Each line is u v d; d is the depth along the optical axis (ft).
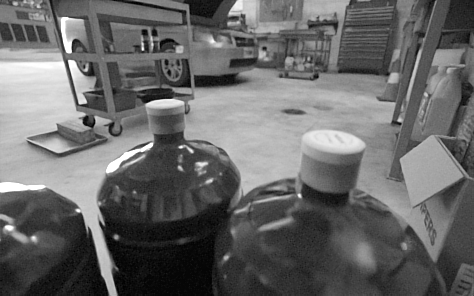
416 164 1.522
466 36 8.392
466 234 1.171
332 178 0.761
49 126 6.285
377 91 11.939
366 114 7.767
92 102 5.841
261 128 6.307
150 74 18.080
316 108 8.431
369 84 14.226
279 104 8.969
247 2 24.117
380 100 9.712
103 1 4.789
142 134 5.795
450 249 1.225
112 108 5.227
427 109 3.876
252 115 7.488
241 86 12.927
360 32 18.435
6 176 3.895
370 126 6.579
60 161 4.406
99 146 5.079
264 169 4.204
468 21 4.281
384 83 14.688
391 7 17.064
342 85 13.724
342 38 19.183
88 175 3.941
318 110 8.191
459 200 1.141
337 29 20.731
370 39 18.242
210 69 11.582
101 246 2.552
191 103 8.981
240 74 18.533
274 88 12.420
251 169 4.199
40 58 35.809
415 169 1.488
